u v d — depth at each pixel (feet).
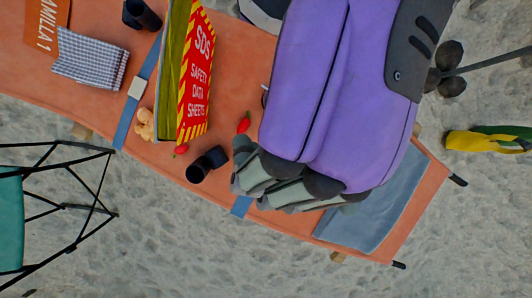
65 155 3.474
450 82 3.626
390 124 0.184
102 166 3.598
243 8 2.638
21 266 2.406
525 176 4.533
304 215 2.220
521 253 5.081
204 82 1.633
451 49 3.456
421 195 2.366
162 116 1.115
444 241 4.866
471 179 4.463
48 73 1.684
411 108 0.197
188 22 1.014
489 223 4.824
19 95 1.694
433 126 4.020
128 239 4.005
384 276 4.918
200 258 4.213
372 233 2.308
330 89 0.165
